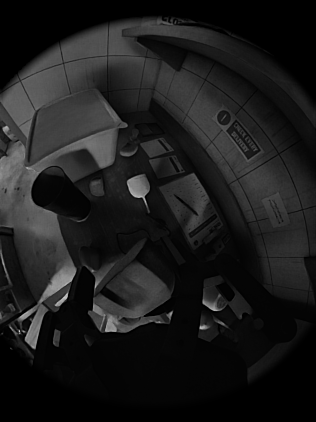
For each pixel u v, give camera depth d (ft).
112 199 1.312
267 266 1.131
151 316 0.935
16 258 2.381
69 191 0.698
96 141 0.841
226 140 1.104
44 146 0.622
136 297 0.252
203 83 0.807
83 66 0.581
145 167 1.515
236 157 1.109
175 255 0.236
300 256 0.615
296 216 0.637
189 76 0.853
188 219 1.456
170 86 1.201
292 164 0.531
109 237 1.207
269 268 1.097
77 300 0.180
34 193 0.560
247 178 1.102
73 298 0.176
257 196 1.064
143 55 0.729
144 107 1.902
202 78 0.759
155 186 1.478
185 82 0.970
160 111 1.661
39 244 2.962
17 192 2.989
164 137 1.757
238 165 1.138
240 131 0.874
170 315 0.872
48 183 0.706
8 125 0.533
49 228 3.229
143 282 0.241
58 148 0.634
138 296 0.252
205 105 1.025
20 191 3.054
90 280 0.276
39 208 3.246
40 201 0.623
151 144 1.645
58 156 0.703
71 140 0.674
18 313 1.192
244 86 0.492
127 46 0.516
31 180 3.322
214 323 0.923
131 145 1.397
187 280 0.171
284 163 0.607
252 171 0.999
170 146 1.724
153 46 0.447
